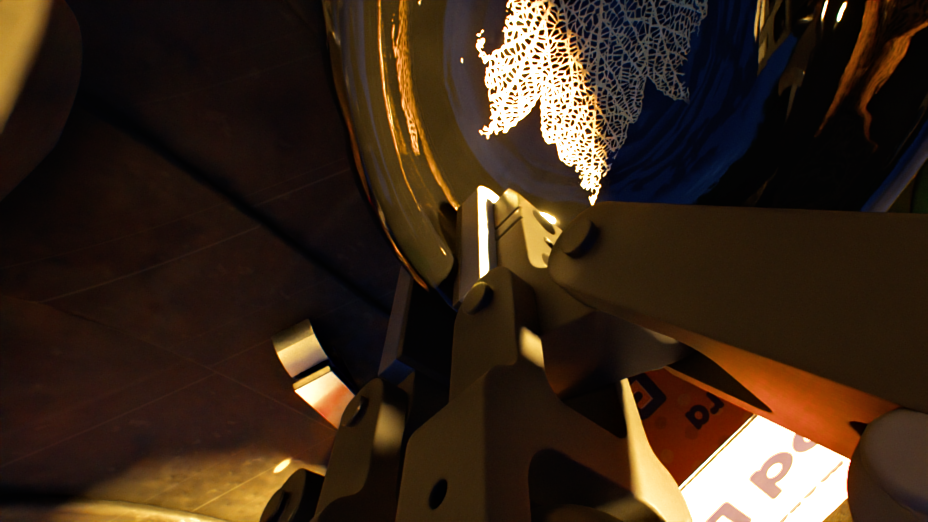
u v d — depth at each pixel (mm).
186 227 119
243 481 159
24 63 74
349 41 63
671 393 146
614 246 55
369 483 66
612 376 70
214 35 109
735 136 146
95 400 133
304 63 116
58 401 130
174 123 113
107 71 106
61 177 108
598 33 125
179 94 111
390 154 72
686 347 63
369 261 143
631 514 58
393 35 96
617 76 132
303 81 118
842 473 166
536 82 124
